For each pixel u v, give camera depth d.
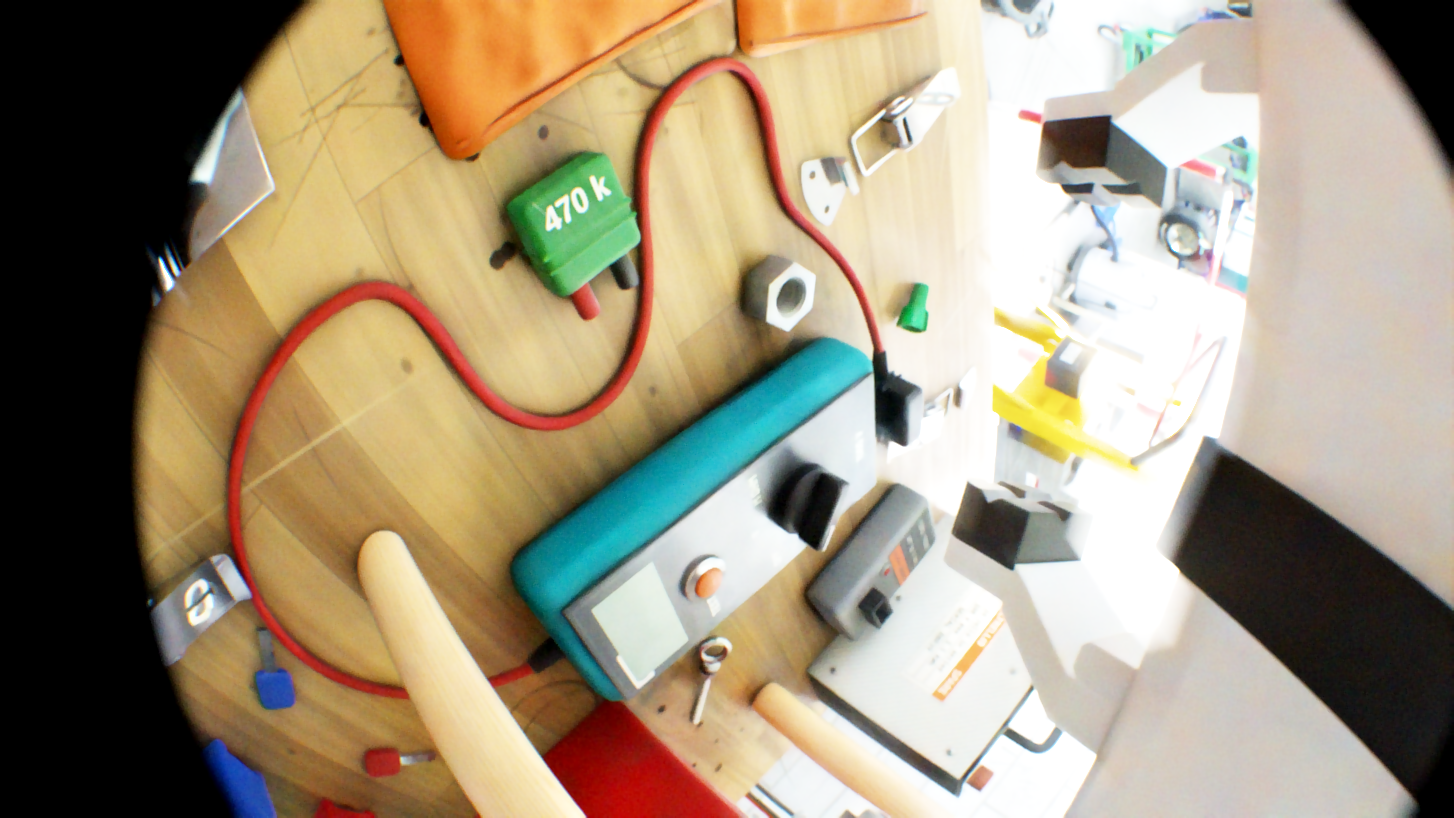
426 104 0.140
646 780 0.307
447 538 0.222
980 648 0.530
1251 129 0.065
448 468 0.212
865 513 0.492
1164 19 2.898
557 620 0.238
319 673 0.185
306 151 0.117
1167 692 0.058
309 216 0.129
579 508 0.265
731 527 0.295
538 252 0.188
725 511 0.287
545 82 0.163
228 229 0.105
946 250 0.414
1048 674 0.082
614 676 0.275
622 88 0.195
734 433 0.291
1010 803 1.824
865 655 0.543
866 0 0.244
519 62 0.151
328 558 0.178
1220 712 0.052
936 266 0.413
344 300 0.148
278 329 0.135
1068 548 0.098
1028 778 1.868
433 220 0.166
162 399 0.102
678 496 0.268
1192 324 3.101
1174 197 4.564
